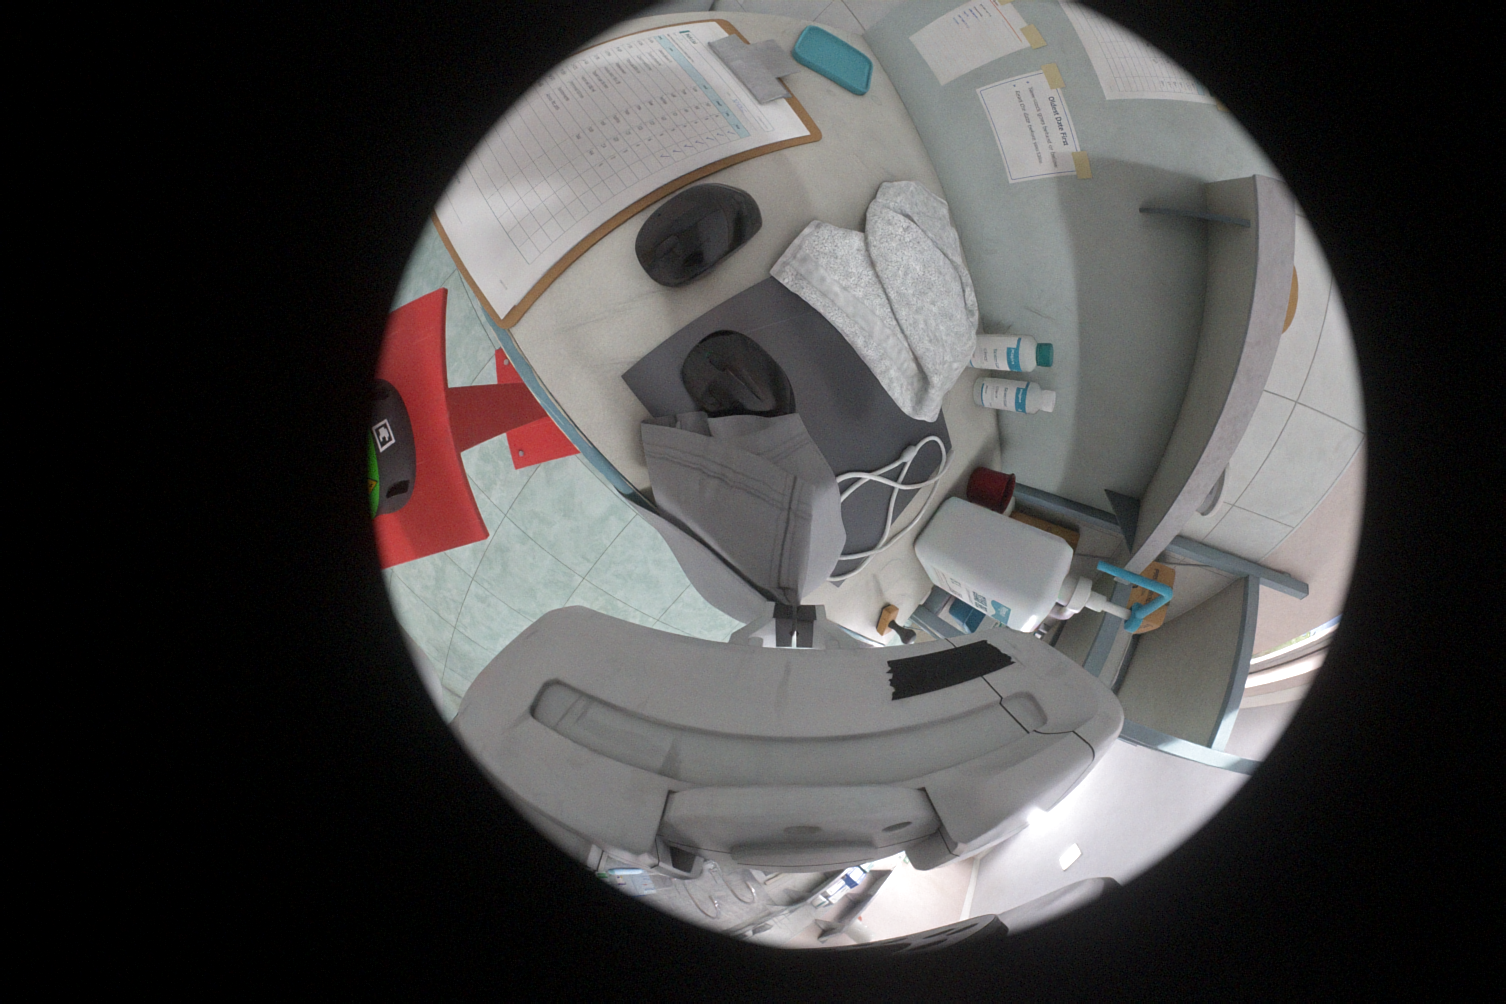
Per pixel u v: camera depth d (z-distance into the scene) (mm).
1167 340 203
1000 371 465
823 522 188
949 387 369
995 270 330
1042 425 476
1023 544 335
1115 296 228
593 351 111
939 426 390
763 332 189
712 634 1074
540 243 54
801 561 132
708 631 1056
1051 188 184
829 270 201
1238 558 203
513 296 54
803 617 110
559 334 90
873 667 72
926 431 370
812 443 186
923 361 263
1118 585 364
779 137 126
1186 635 320
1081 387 361
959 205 281
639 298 122
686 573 177
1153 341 221
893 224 180
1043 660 67
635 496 152
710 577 144
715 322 162
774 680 59
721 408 158
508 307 54
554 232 58
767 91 89
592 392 117
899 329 254
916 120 194
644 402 143
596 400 120
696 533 146
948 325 263
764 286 177
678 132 77
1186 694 187
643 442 140
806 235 174
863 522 327
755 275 172
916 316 244
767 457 148
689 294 145
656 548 840
